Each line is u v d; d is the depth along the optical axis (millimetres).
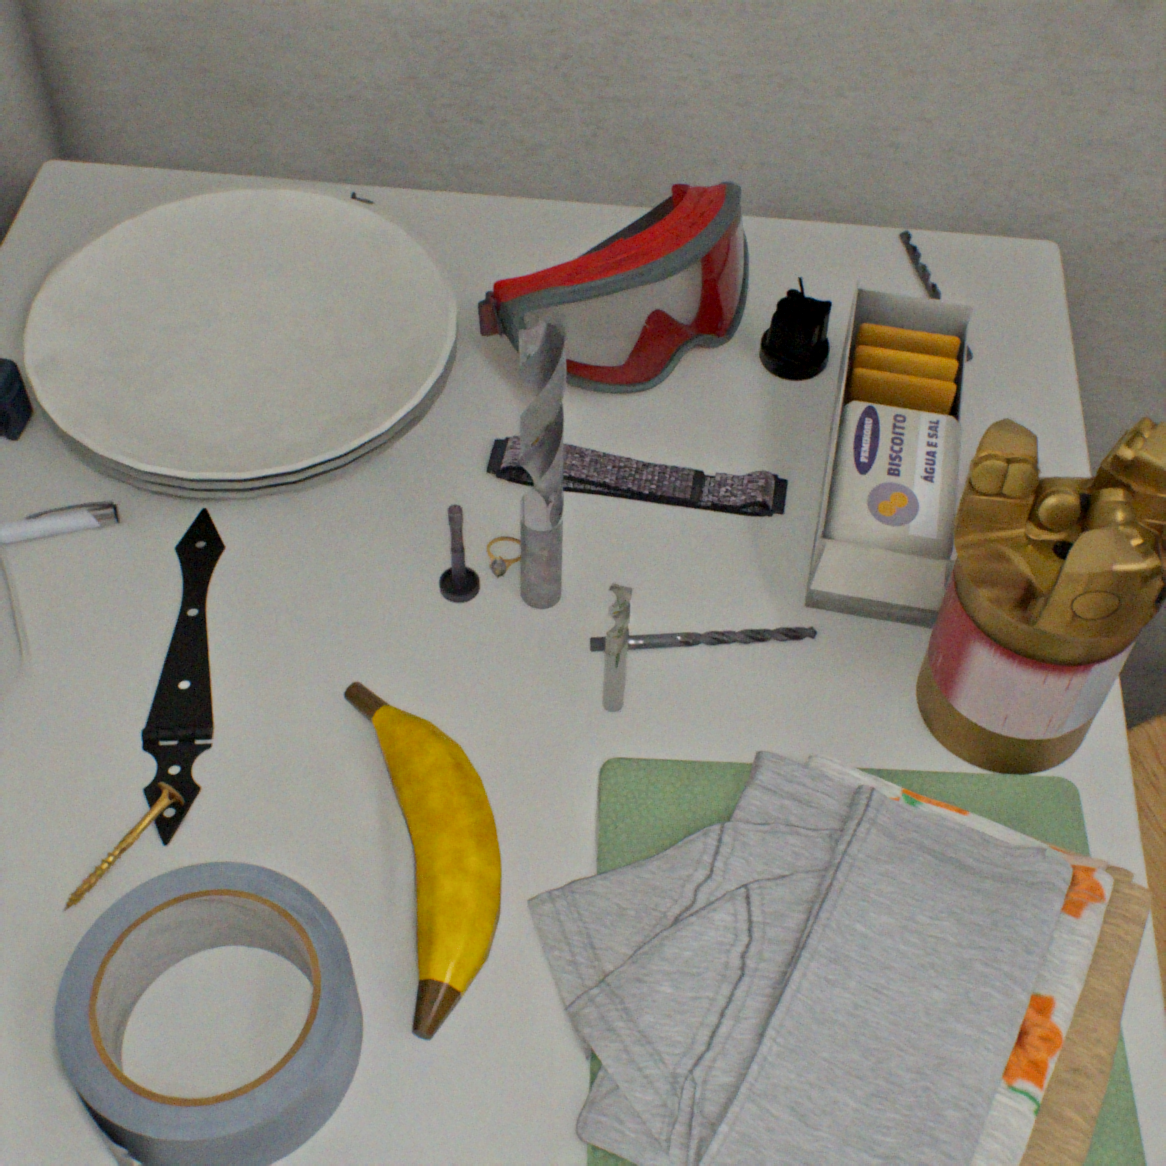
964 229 1028
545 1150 601
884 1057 597
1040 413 851
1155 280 1046
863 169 999
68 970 594
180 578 767
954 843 665
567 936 651
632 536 791
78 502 796
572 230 935
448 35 952
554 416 656
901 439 756
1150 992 647
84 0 957
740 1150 576
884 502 731
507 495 805
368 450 791
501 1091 615
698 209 844
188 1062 619
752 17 923
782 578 776
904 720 726
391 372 827
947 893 640
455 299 896
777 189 1017
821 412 847
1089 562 587
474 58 963
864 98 958
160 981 640
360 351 842
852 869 649
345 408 814
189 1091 612
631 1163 595
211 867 622
